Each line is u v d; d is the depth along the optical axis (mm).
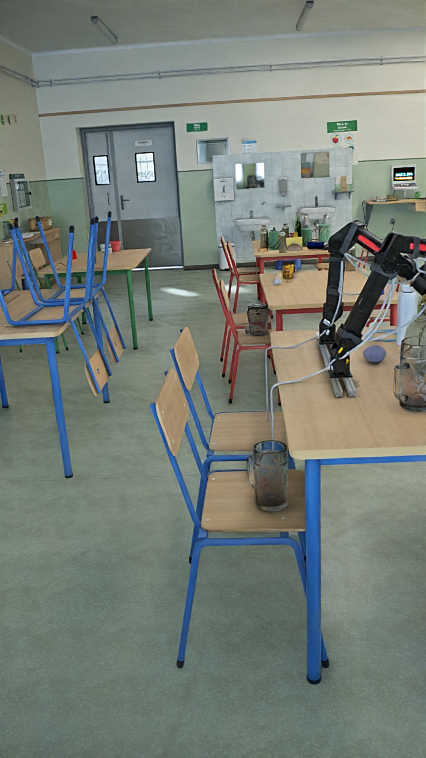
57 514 2889
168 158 9478
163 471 3244
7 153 7692
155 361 5125
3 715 1802
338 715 1739
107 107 8951
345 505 2817
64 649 2051
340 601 2201
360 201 9244
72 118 9010
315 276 4667
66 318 3042
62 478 3233
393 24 8286
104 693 1865
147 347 5547
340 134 8968
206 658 1980
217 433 2483
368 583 2285
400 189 8996
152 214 9739
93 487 3121
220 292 3955
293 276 4720
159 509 2881
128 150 9459
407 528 2610
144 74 8803
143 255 5858
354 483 3004
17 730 1749
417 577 2299
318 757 1615
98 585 2369
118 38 8216
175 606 2229
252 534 2641
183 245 9519
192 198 9306
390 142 8979
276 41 8621
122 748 1677
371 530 2613
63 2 6313
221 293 3958
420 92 8747
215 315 6586
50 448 3601
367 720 1716
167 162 9496
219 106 8904
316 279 4546
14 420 4053
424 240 1909
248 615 2162
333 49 8629
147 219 9763
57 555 2573
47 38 7910
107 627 2143
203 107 8915
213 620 2148
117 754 1659
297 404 1880
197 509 2383
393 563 2389
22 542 2680
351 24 8174
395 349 2357
